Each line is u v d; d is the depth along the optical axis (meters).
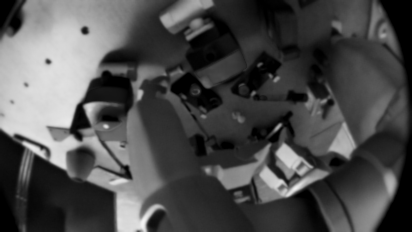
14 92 0.274
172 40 0.277
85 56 0.266
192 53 0.208
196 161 0.121
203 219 0.076
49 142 0.440
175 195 0.089
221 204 0.086
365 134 0.257
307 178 0.236
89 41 0.247
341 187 0.073
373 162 0.067
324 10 0.243
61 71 0.276
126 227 10.598
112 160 0.557
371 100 0.230
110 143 0.478
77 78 0.297
